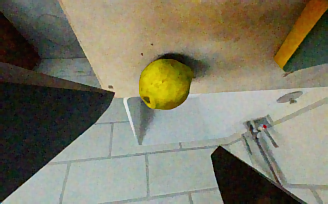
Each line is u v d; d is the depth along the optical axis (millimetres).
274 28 167
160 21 144
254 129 573
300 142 462
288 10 150
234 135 809
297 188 481
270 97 438
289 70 194
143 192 704
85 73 1118
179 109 930
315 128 419
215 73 230
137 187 714
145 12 135
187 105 951
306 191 454
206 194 720
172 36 161
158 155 810
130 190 704
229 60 207
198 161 807
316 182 424
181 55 188
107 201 673
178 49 178
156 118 884
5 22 875
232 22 154
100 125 885
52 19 921
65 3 121
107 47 164
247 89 289
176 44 171
